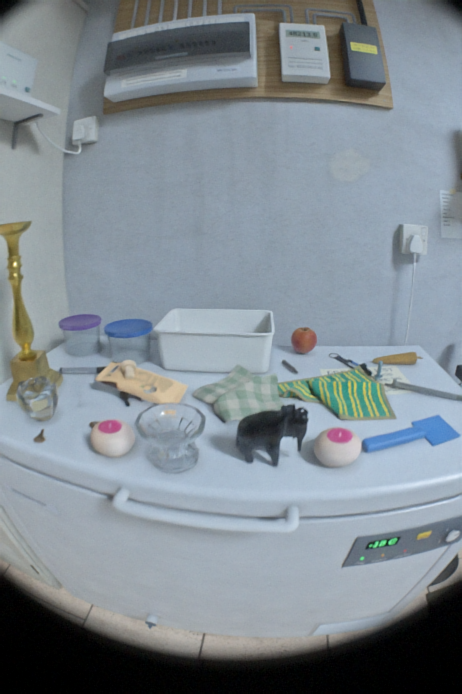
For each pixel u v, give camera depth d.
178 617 0.543
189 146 0.891
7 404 0.527
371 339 0.959
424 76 0.742
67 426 0.495
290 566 0.416
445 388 0.599
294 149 0.861
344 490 0.369
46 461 0.410
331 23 0.724
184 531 0.413
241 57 0.725
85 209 0.967
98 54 0.837
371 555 0.392
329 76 0.730
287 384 0.676
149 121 0.884
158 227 0.956
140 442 0.478
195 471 0.419
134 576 0.486
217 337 0.711
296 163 0.870
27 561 0.577
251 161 0.883
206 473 0.416
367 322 0.949
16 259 0.530
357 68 0.703
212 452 0.464
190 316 0.891
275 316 0.977
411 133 0.802
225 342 0.713
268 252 0.938
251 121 0.856
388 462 0.409
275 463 0.426
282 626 0.512
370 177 0.853
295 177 0.880
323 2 0.703
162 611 0.540
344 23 0.666
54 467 0.410
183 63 0.743
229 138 0.874
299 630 0.520
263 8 0.734
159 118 0.879
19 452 0.417
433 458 0.394
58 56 0.739
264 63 0.789
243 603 0.475
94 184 0.945
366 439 0.451
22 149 0.711
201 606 0.499
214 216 0.931
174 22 0.709
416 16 0.675
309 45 0.710
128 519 0.422
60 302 0.992
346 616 0.481
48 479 0.428
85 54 0.839
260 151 0.874
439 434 0.444
